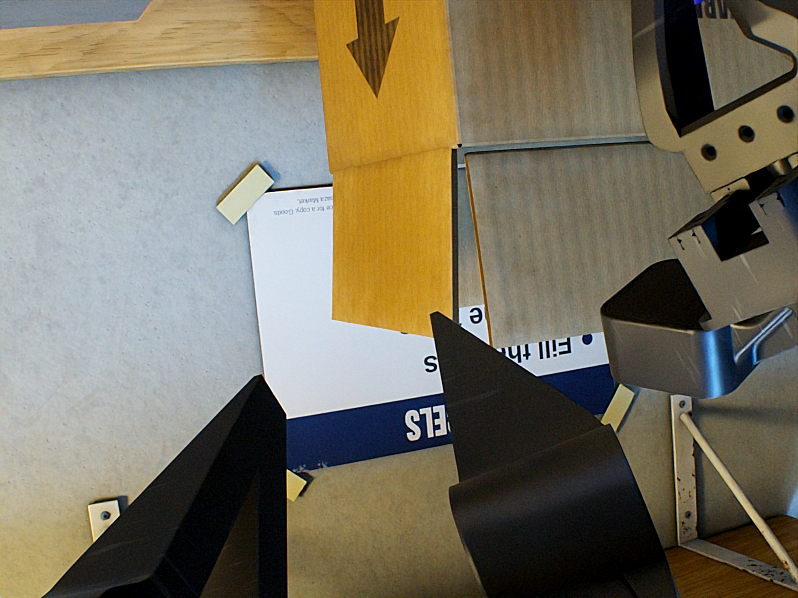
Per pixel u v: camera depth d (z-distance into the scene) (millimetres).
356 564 806
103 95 712
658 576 103
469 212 616
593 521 105
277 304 767
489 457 128
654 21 248
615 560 105
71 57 682
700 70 258
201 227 746
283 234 766
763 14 223
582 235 450
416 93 460
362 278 536
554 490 107
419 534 826
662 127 255
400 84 476
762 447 963
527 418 133
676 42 251
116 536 148
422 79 453
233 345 759
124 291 726
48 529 712
